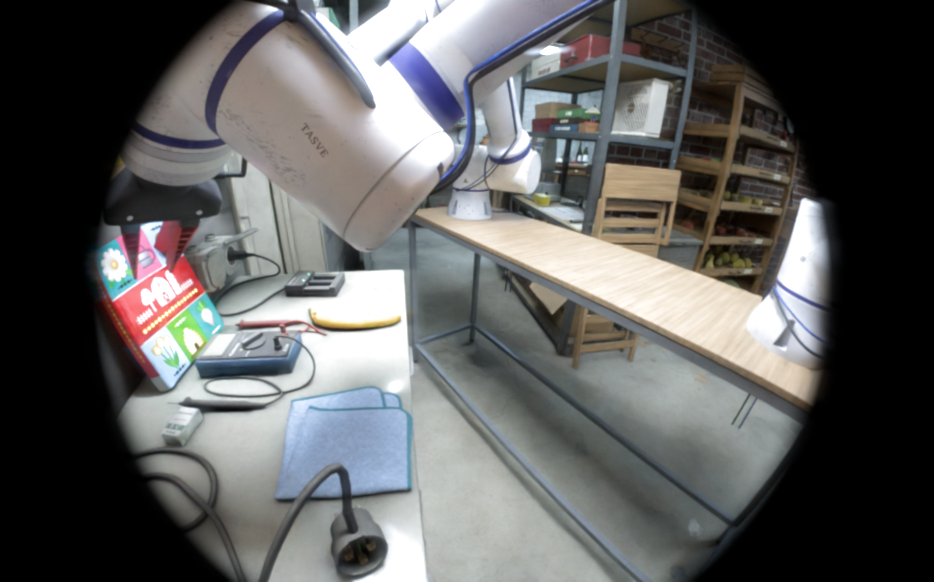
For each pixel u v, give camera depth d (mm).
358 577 228
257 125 155
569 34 1985
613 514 1060
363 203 177
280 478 298
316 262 1668
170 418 346
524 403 1557
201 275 530
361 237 193
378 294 676
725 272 2073
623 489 1149
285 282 709
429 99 273
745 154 2200
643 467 1234
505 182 1202
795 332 499
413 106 186
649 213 2331
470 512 1069
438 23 255
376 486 294
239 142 166
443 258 3340
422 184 179
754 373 481
